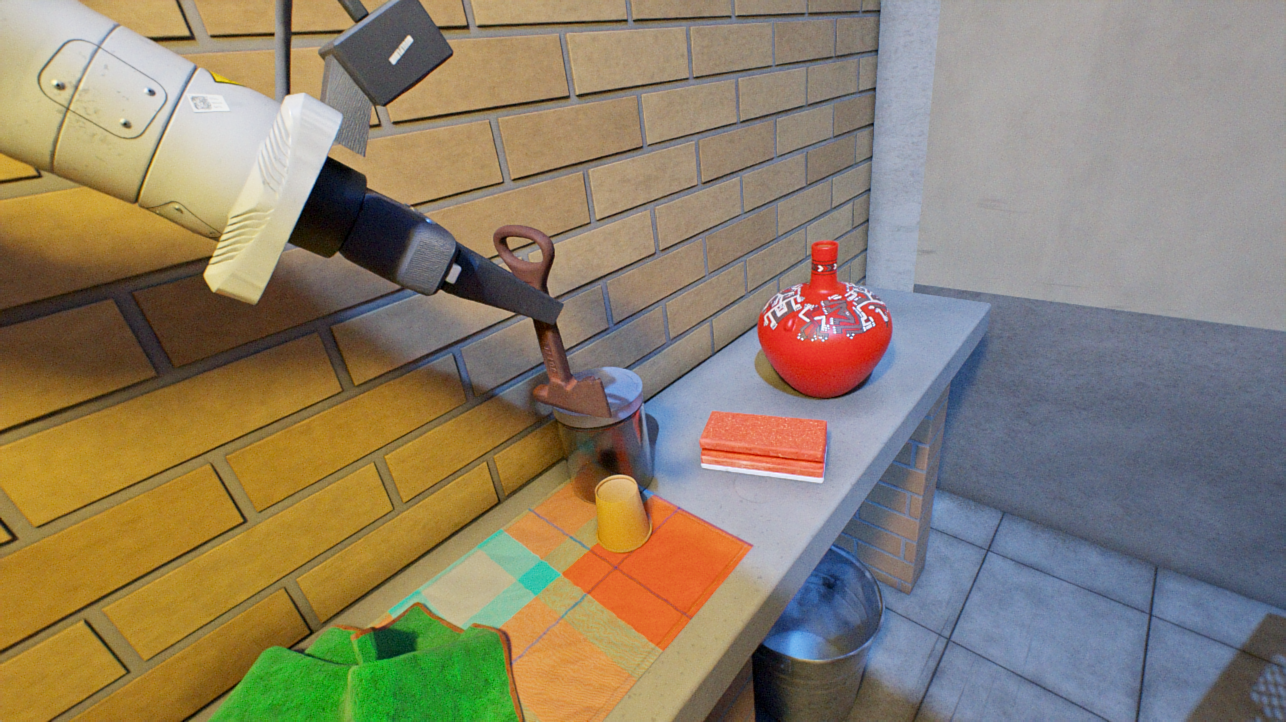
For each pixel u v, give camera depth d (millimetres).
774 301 792
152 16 378
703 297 926
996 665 1097
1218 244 972
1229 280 981
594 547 607
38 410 379
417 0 257
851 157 1226
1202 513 1150
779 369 788
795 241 1120
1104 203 1054
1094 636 1124
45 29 201
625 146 724
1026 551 1327
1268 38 844
